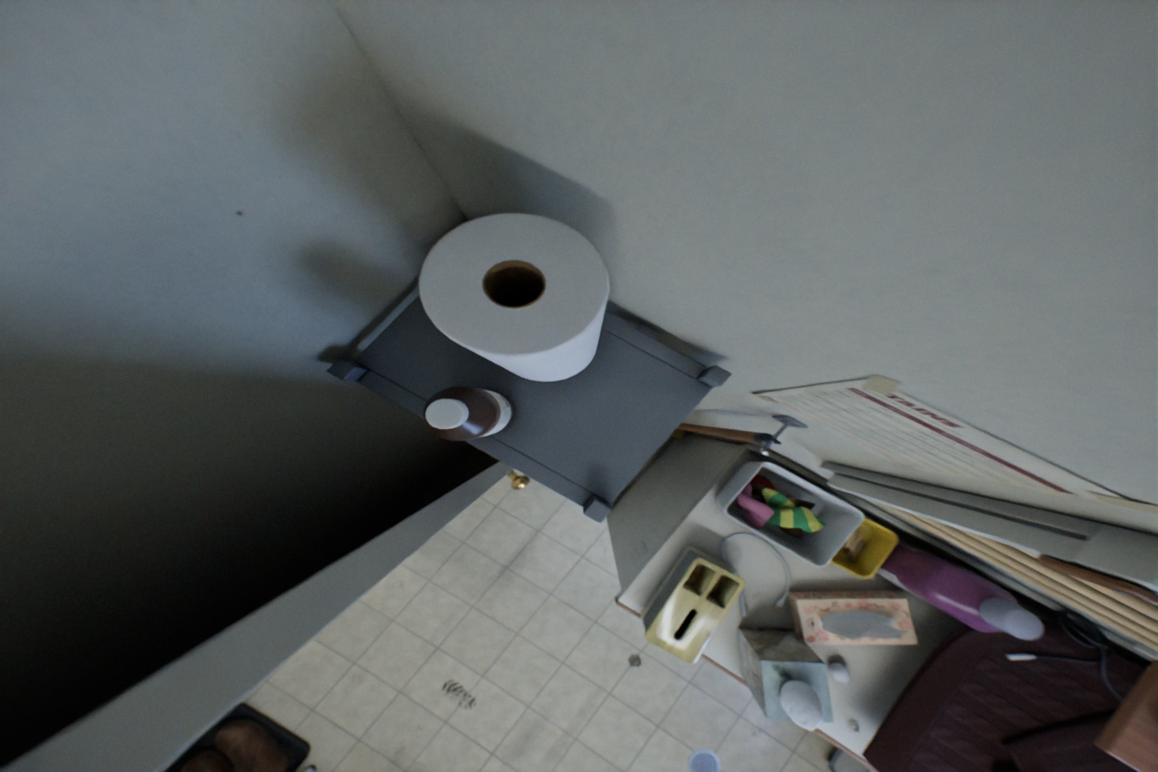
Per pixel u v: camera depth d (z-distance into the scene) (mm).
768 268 320
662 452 2161
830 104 185
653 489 1794
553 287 325
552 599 2126
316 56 325
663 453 2127
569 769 2065
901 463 645
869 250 251
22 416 354
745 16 172
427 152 460
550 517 2161
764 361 522
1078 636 1140
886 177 202
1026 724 1122
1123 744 888
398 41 308
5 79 234
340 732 2083
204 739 2081
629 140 268
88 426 400
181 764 2074
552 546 2148
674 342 653
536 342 321
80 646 691
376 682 2099
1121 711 904
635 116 247
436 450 1614
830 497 1170
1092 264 198
